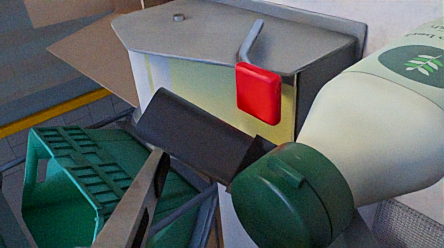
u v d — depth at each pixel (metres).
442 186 0.279
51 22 0.860
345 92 0.156
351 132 0.135
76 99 2.725
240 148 0.180
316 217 0.111
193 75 0.307
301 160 0.121
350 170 0.127
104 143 1.401
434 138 0.137
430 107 0.145
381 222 0.342
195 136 0.182
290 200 0.110
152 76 0.320
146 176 0.177
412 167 0.135
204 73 0.303
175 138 0.182
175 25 0.325
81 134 1.411
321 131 0.139
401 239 0.333
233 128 0.184
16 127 2.489
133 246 0.142
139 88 0.345
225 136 0.181
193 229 1.337
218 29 0.310
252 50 0.267
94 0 0.895
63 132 1.369
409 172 0.136
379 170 0.131
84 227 1.461
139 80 0.336
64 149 1.267
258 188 0.119
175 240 1.276
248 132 0.305
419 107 0.143
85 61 0.740
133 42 0.295
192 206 1.156
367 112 0.145
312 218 0.111
